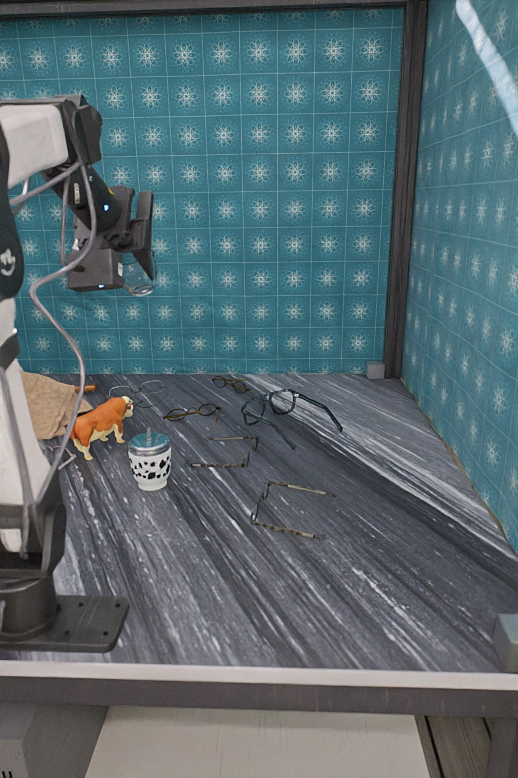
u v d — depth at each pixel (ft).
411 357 4.055
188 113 3.986
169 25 3.812
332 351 4.506
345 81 3.875
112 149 4.085
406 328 4.257
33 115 1.748
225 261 4.302
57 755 2.993
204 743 3.616
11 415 1.518
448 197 3.179
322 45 3.809
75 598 1.957
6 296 1.440
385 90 3.875
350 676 1.692
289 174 4.079
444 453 3.101
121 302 4.447
